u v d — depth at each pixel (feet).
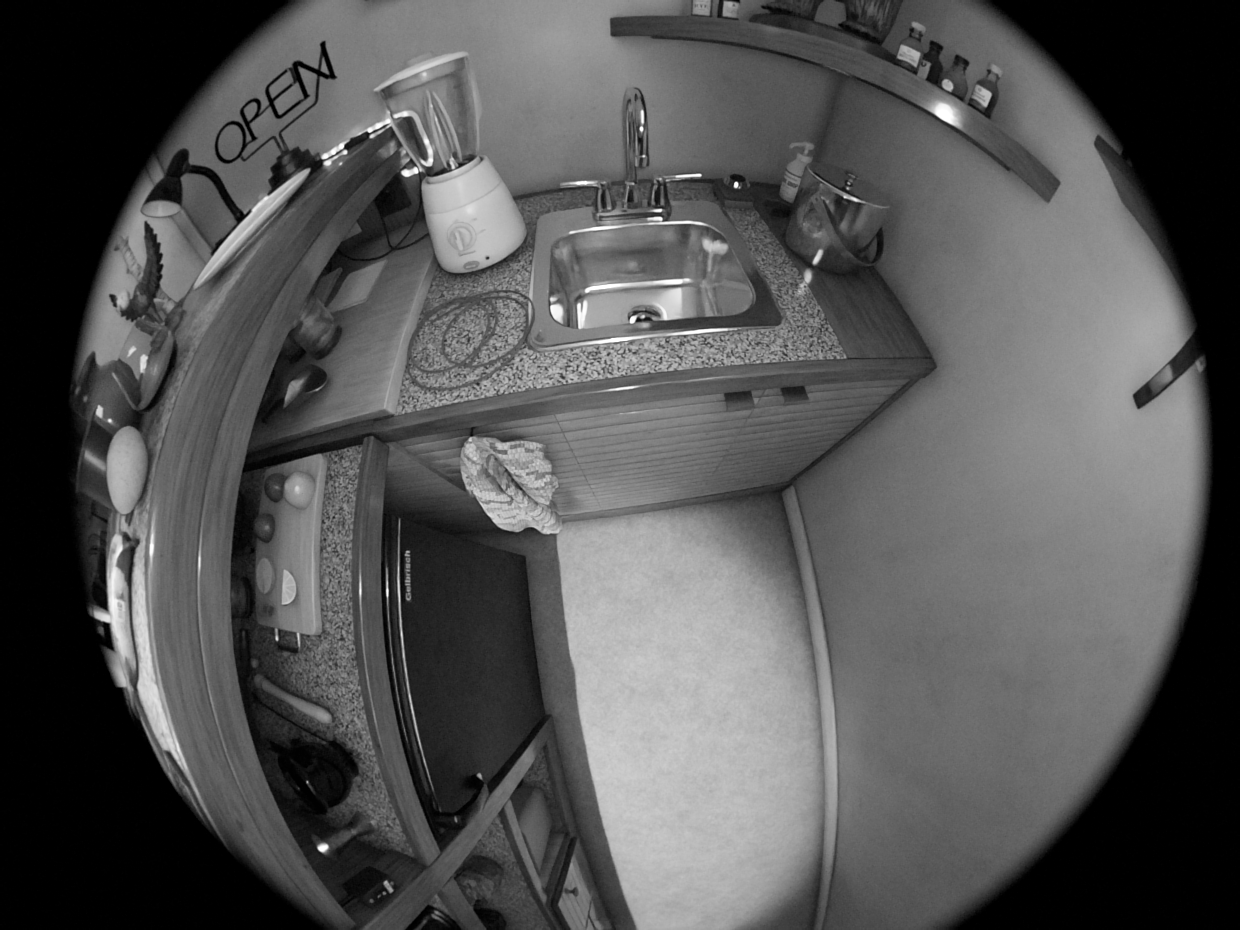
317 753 0.563
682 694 2.966
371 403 1.259
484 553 2.419
